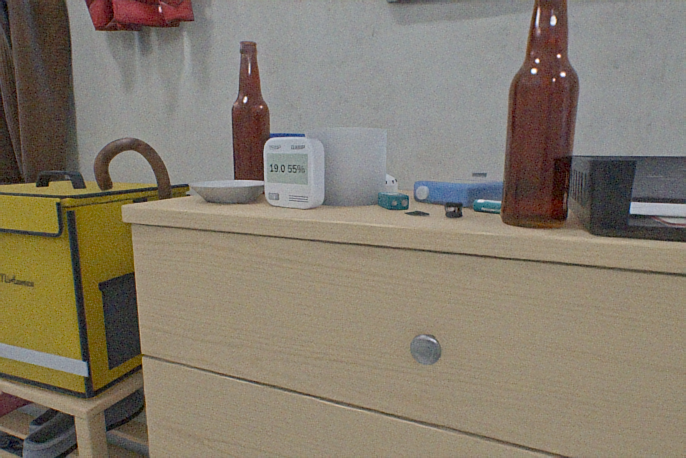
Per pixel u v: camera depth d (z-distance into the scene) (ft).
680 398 1.167
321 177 1.710
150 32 3.158
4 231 2.359
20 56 3.092
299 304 1.580
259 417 1.738
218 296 1.719
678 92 2.049
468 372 1.379
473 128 2.421
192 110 3.126
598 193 1.189
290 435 1.692
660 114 2.089
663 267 1.120
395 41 2.507
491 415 1.373
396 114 2.572
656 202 1.933
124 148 2.569
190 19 2.856
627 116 2.141
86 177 3.647
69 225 2.234
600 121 2.187
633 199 2.049
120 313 2.541
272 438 1.729
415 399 1.465
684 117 2.056
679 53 2.025
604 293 1.196
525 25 2.245
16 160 3.398
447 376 1.408
